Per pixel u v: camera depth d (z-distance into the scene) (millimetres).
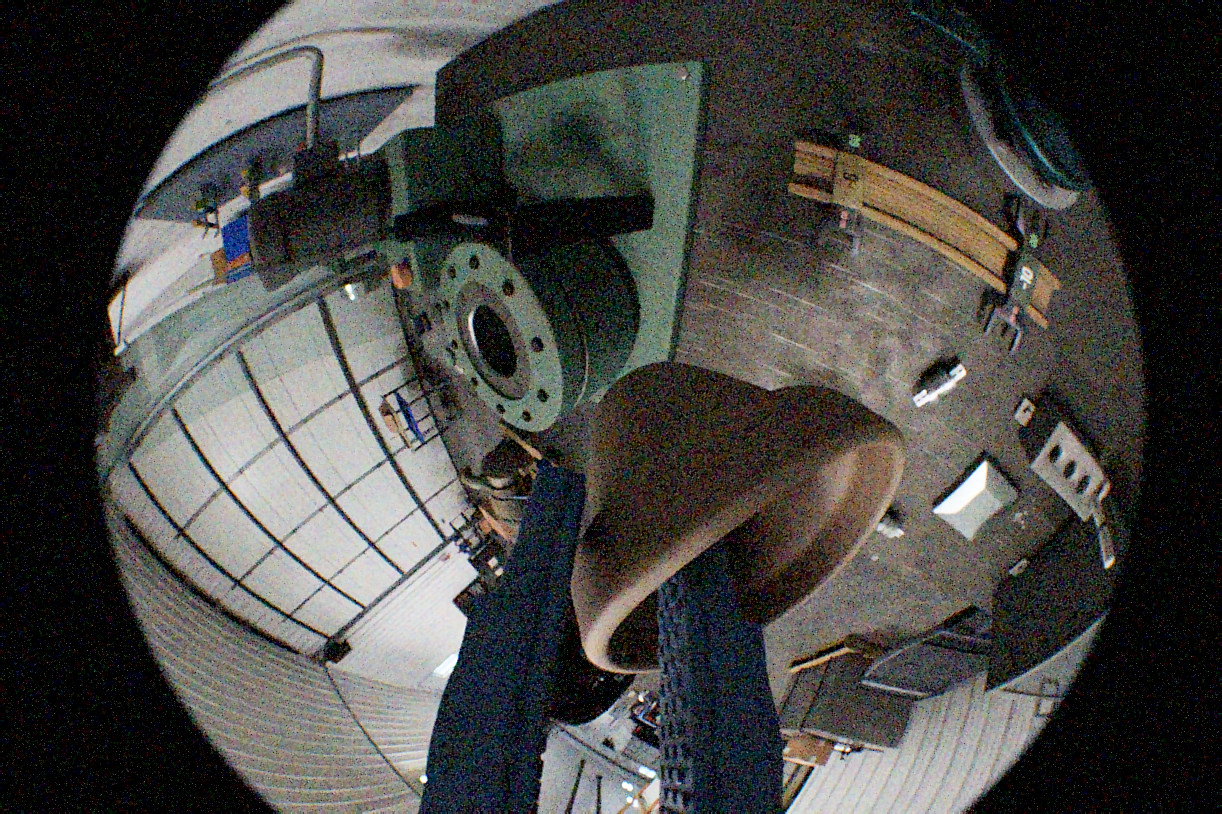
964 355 194
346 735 2139
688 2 138
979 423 203
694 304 372
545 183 363
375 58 209
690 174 264
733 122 223
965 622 372
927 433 256
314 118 158
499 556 6957
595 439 121
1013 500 174
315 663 3124
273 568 2548
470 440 4062
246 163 234
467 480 2491
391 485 4402
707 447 60
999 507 189
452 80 342
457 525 6149
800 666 2041
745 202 270
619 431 102
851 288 251
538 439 2679
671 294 355
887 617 1359
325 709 2287
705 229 312
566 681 2915
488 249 277
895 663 587
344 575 3873
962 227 138
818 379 322
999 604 186
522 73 288
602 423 121
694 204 292
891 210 181
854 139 152
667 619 53
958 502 235
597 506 92
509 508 2813
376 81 301
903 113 117
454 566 6618
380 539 4463
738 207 277
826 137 182
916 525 304
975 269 142
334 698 2826
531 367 334
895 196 171
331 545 3561
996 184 87
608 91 243
